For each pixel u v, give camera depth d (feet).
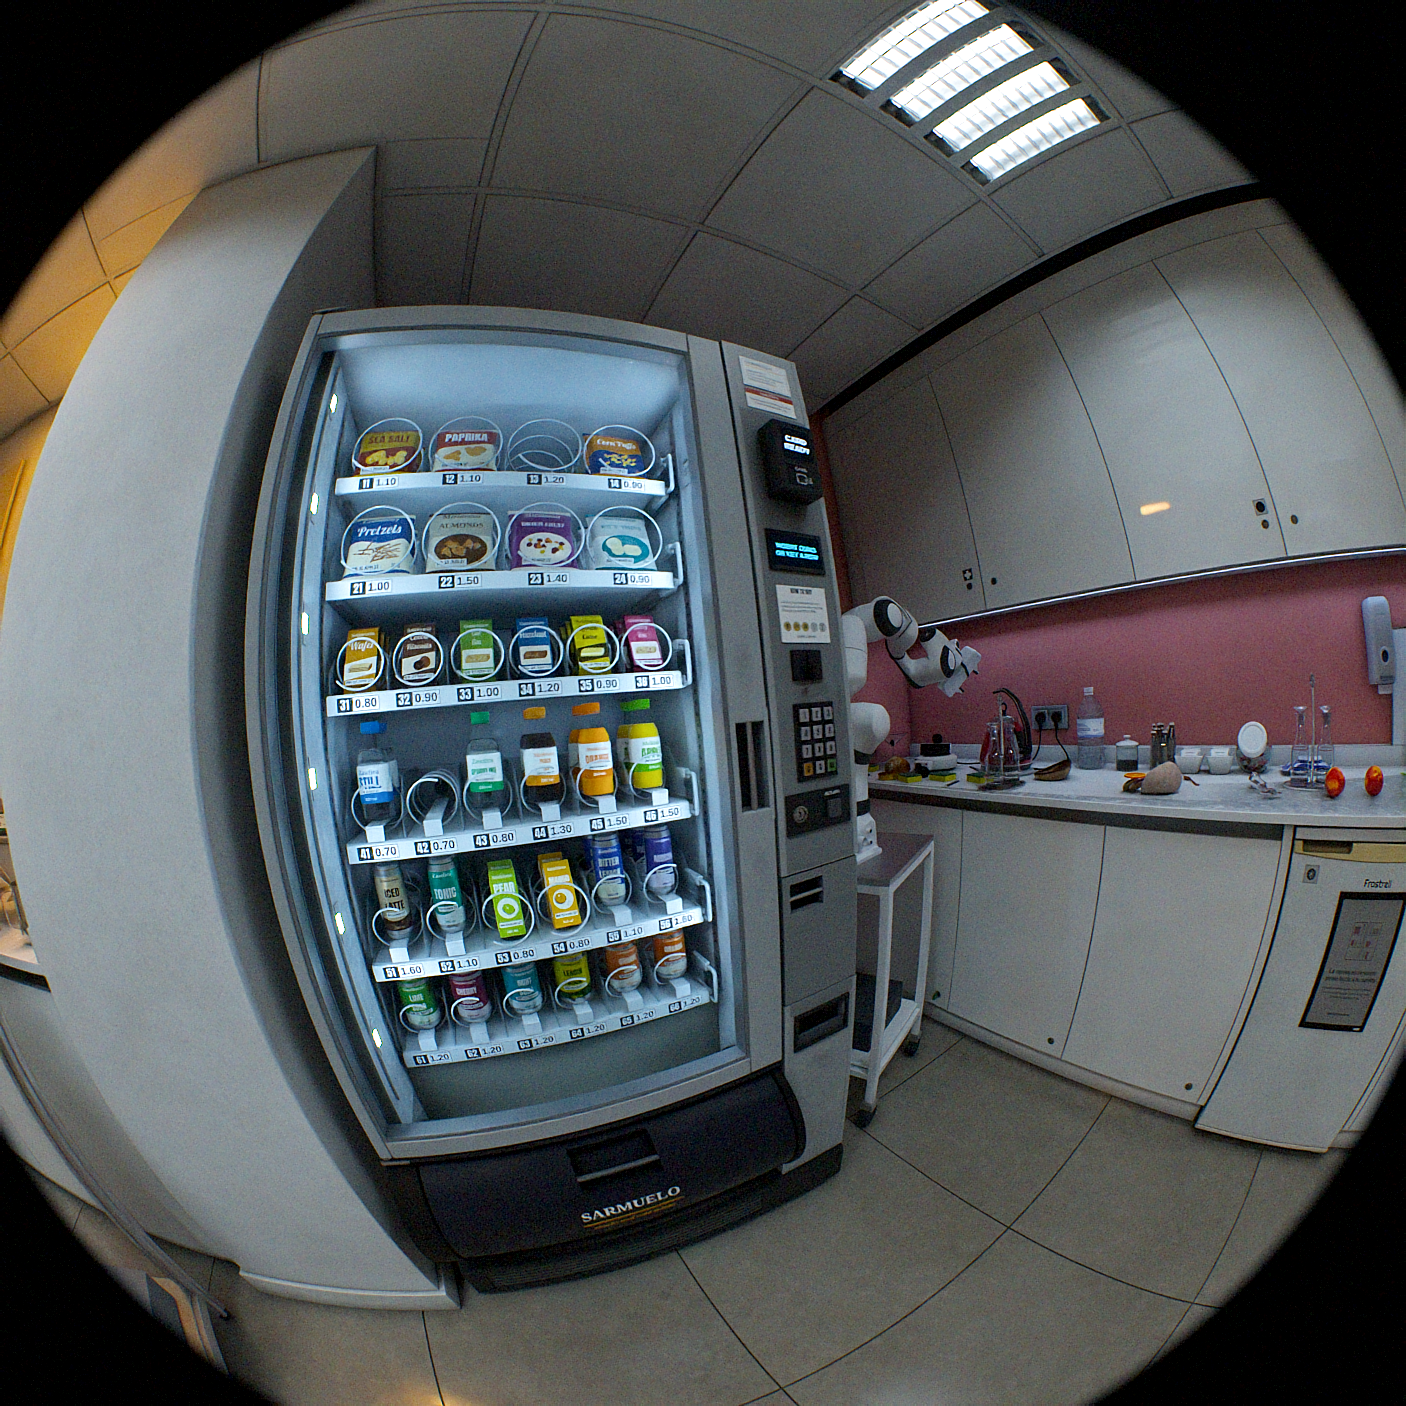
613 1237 1.937
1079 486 3.268
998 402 3.806
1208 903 1.904
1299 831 1.224
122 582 1.012
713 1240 2.177
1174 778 2.478
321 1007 1.457
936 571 5.146
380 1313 0.982
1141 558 2.856
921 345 4.830
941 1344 0.781
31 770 0.710
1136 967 2.405
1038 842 3.430
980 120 1.016
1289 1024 0.874
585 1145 1.894
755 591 2.379
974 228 2.328
